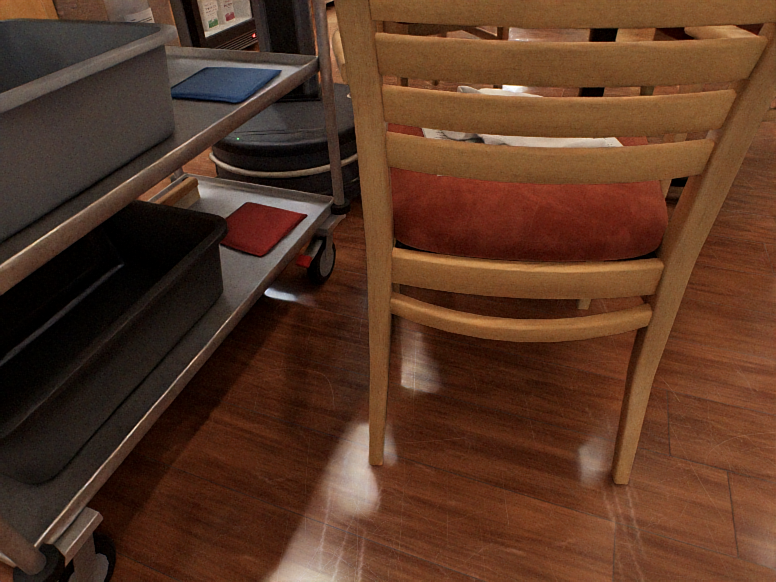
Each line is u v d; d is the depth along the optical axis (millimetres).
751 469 882
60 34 793
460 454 929
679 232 631
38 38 813
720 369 1058
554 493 864
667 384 1033
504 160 564
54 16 1882
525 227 665
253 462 929
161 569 788
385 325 772
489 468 905
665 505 840
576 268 672
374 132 583
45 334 929
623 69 478
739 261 1335
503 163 566
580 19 445
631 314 710
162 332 847
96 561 722
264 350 1144
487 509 847
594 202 674
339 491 881
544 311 1212
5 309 919
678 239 635
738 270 1306
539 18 450
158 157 738
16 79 853
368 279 728
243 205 1261
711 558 772
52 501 681
